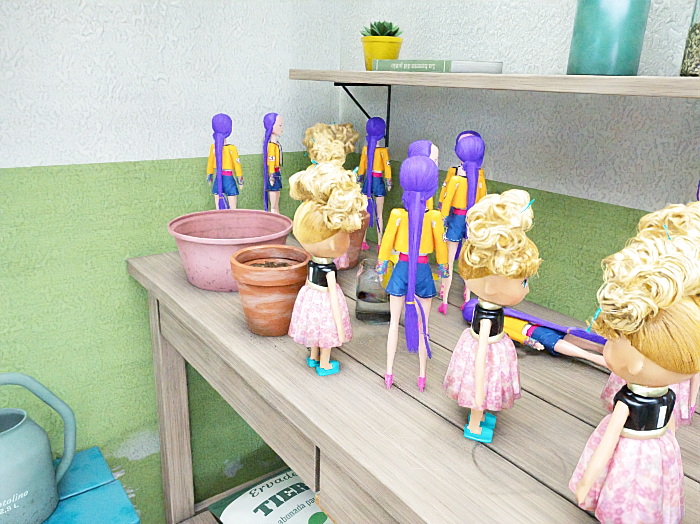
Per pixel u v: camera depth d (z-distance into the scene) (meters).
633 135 0.876
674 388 0.583
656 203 0.865
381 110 1.328
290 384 0.752
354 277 1.155
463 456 0.621
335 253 0.727
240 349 0.842
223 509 1.355
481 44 1.074
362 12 1.327
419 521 0.541
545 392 0.754
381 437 0.649
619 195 0.908
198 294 1.043
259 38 1.286
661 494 0.450
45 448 1.068
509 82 0.821
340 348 0.858
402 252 0.691
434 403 0.720
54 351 1.204
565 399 0.739
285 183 1.423
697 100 0.800
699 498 0.574
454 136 1.163
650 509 0.450
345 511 0.703
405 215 0.672
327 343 0.738
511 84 0.819
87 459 1.255
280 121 1.258
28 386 1.048
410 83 0.980
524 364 0.825
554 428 0.678
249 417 0.915
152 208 1.244
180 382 1.287
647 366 0.428
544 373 0.802
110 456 1.341
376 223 1.411
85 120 1.123
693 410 0.697
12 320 1.141
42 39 1.048
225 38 1.241
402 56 1.245
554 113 0.976
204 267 1.034
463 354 0.622
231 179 1.225
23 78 1.046
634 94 0.685
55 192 1.125
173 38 1.178
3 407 1.175
